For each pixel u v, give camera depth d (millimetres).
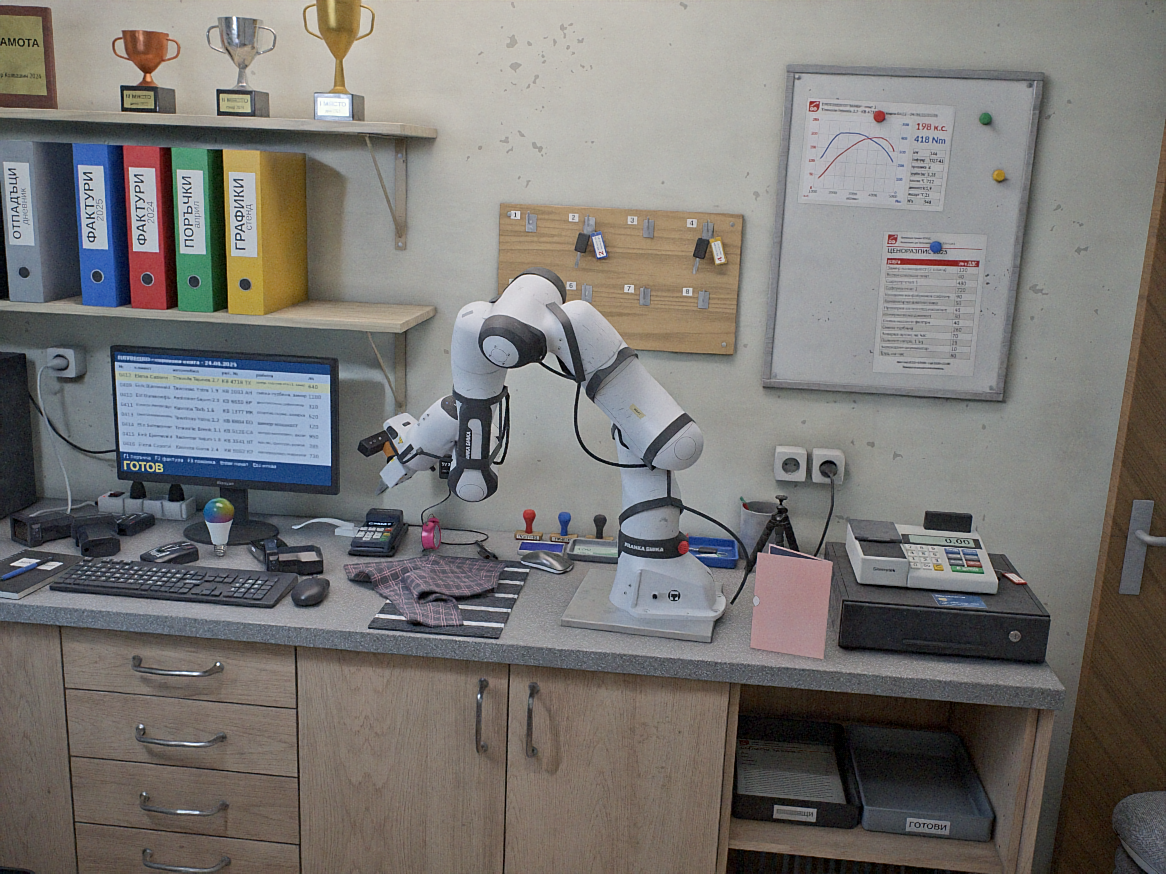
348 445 2622
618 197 2428
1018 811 2047
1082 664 2409
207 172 2212
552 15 2358
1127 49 2256
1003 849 2096
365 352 2567
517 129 2418
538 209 2438
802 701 2623
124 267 2316
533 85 2394
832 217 2376
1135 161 2301
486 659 2025
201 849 2228
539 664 2017
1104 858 2474
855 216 2371
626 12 2341
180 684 2149
